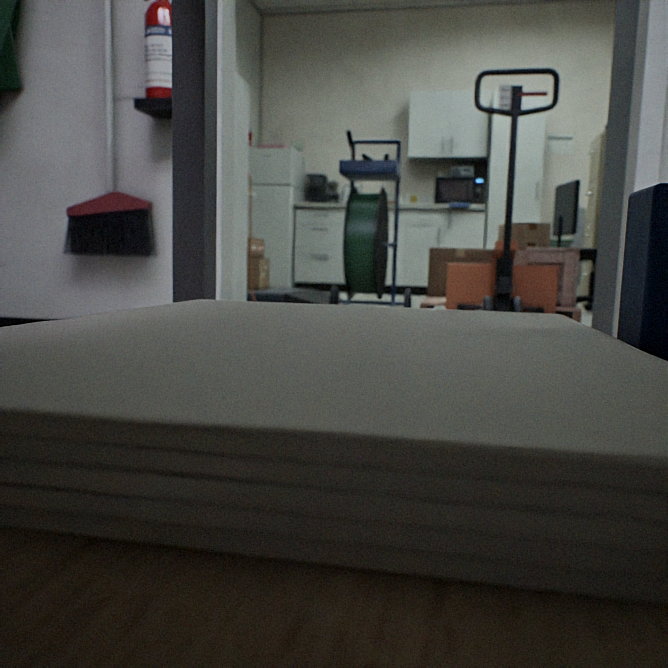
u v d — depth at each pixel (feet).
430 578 0.652
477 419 0.740
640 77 5.613
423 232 20.403
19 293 6.953
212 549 0.697
